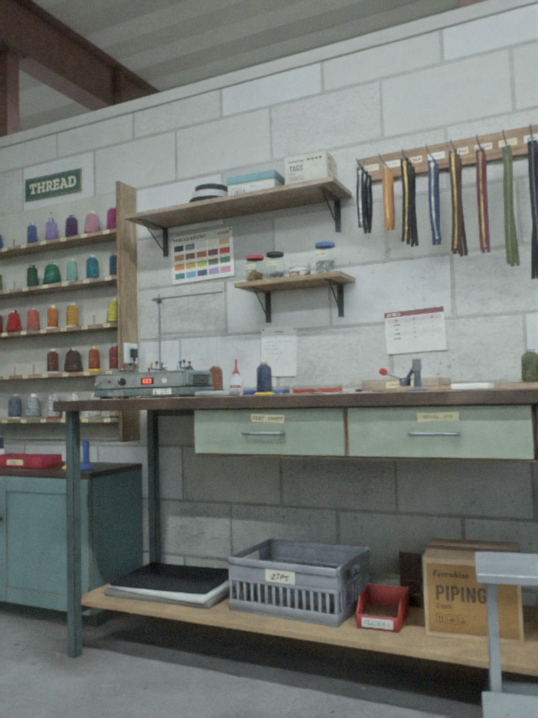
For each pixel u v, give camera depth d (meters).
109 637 2.316
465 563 1.742
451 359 2.151
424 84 2.228
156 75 4.135
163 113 2.716
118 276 2.627
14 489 2.556
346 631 1.820
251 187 2.316
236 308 2.524
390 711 1.727
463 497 2.117
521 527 2.036
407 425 1.658
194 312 2.609
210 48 3.831
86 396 2.822
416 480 2.187
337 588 1.857
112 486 2.514
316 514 2.344
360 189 2.144
